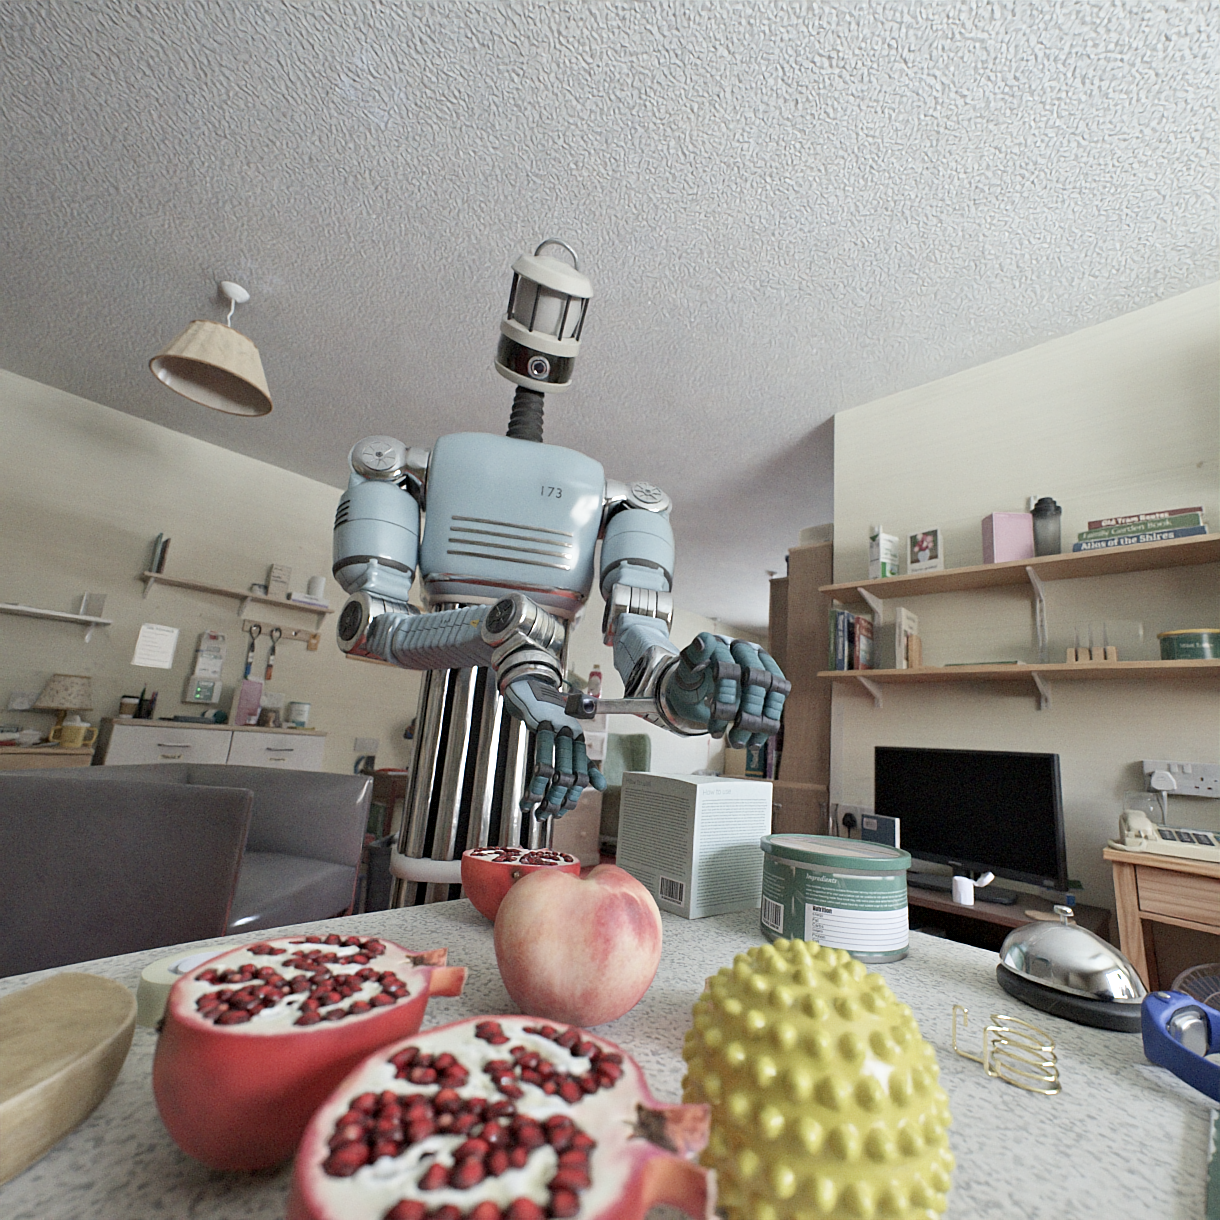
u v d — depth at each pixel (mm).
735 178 1546
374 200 1694
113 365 2623
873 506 2360
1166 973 1584
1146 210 1581
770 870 513
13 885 1368
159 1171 209
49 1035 234
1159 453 1788
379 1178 136
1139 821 1418
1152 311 1872
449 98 1415
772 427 2699
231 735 2933
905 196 1565
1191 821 1600
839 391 2397
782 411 2568
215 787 1426
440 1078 174
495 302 2047
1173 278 1780
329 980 228
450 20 1273
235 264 1979
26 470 2770
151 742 2710
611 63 1318
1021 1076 310
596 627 5372
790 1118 170
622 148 1492
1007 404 2094
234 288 2069
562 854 522
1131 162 1468
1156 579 1736
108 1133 226
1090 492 1881
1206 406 1742
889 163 1485
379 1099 158
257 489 3432
